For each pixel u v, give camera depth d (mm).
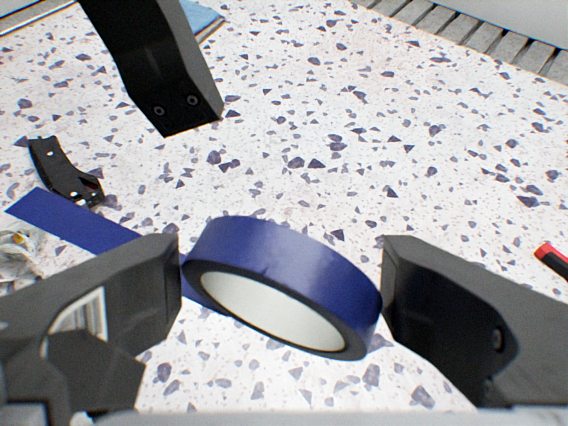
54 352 79
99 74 605
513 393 64
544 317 86
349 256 446
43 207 178
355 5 747
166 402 356
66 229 175
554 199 504
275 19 710
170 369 371
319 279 111
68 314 90
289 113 574
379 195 497
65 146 521
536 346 76
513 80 638
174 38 139
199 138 539
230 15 711
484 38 706
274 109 578
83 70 608
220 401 358
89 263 111
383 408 360
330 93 603
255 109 576
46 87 583
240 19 705
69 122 545
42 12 694
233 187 494
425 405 363
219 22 681
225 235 120
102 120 550
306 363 379
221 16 708
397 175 516
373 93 607
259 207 479
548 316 86
